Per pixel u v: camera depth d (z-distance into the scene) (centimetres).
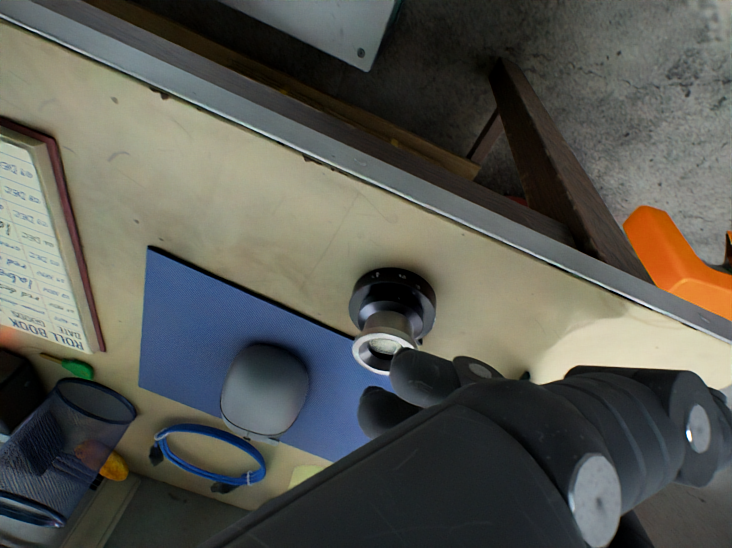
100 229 21.5
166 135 16.8
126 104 16.2
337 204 17.5
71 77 15.8
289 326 23.6
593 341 20.1
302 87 65.7
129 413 36.5
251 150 16.5
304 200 17.7
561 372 22.2
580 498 5.0
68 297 24.9
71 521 46.5
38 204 19.7
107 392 34.9
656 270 81.6
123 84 15.6
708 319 19.2
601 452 5.5
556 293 18.5
